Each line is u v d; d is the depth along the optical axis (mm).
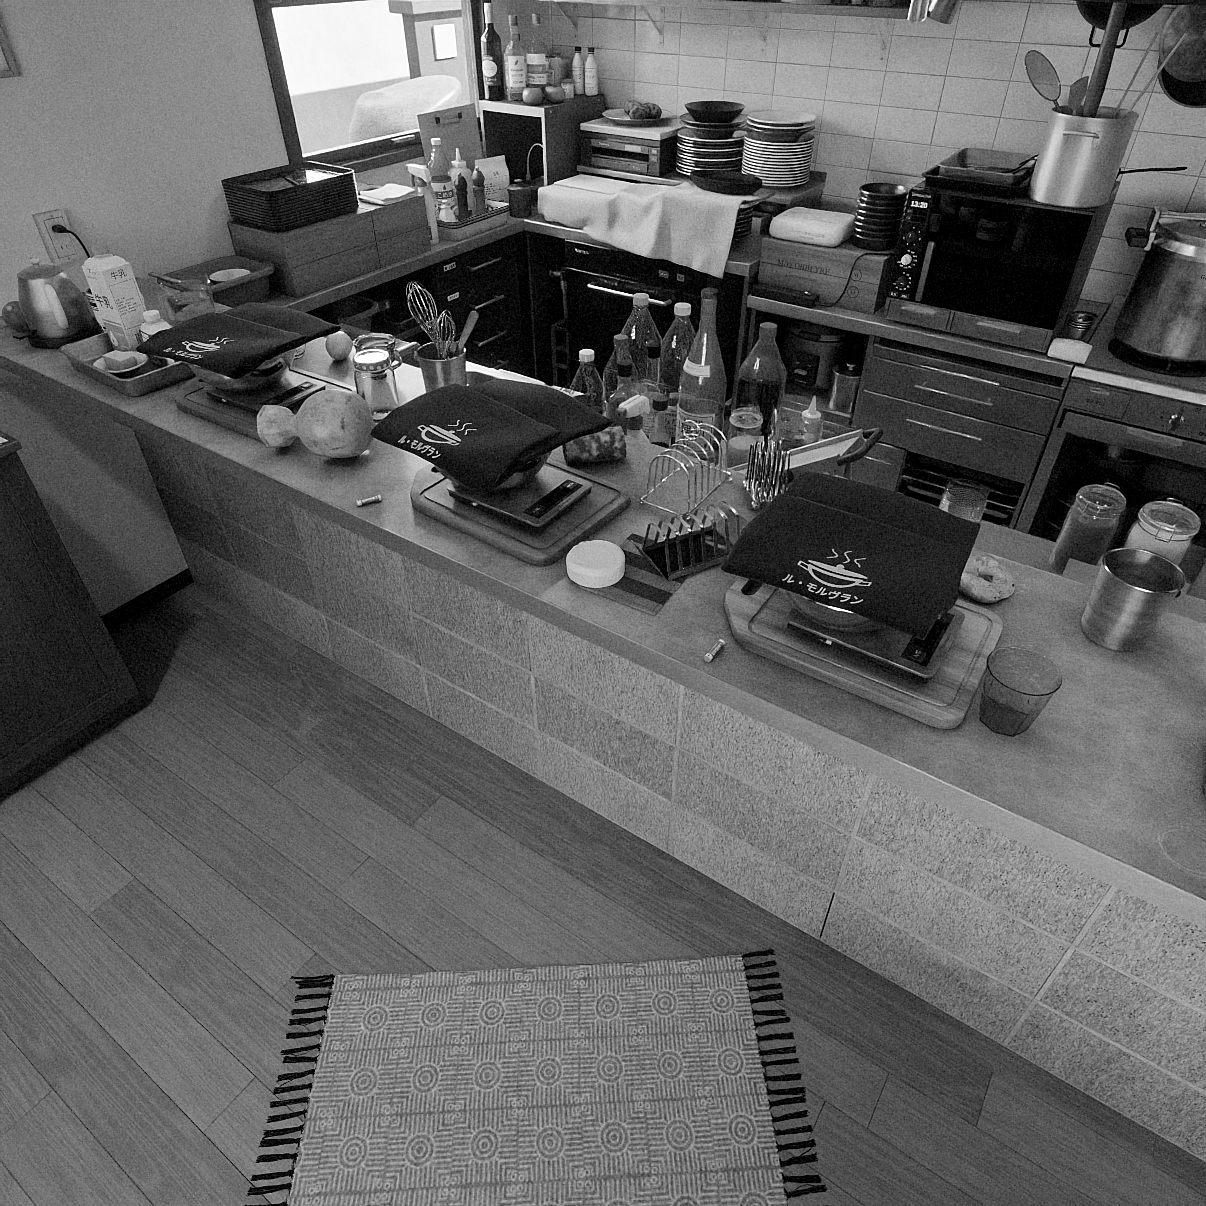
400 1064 1662
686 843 1968
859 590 1015
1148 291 2271
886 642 1096
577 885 1975
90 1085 1635
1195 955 1299
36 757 2183
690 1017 1733
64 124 2094
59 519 2434
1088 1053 1557
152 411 1710
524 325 3885
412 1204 1480
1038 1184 1506
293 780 2219
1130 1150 1548
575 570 1241
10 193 2052
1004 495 2921
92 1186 1504
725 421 3215
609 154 3198
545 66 3110
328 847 2057
